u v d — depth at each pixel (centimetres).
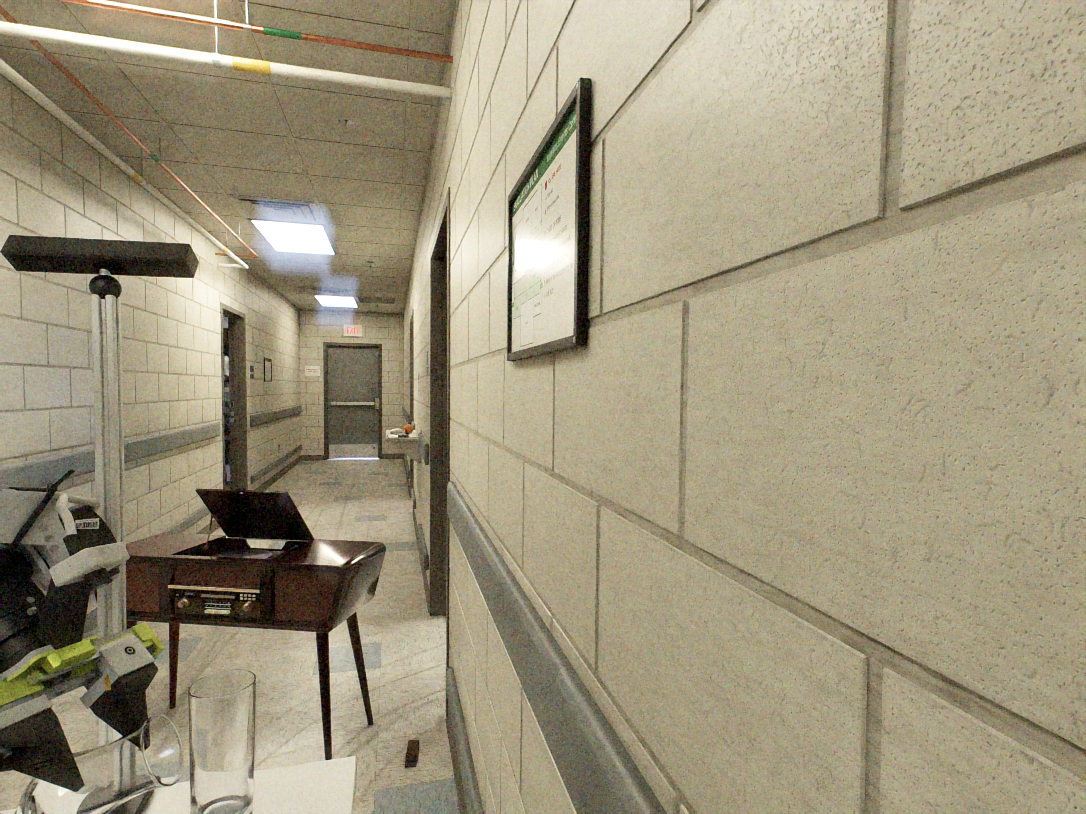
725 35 43.2
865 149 30.5
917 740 27.6
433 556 361.5
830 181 32.9
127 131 300.2
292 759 224.1
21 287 278.2
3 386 265.1
